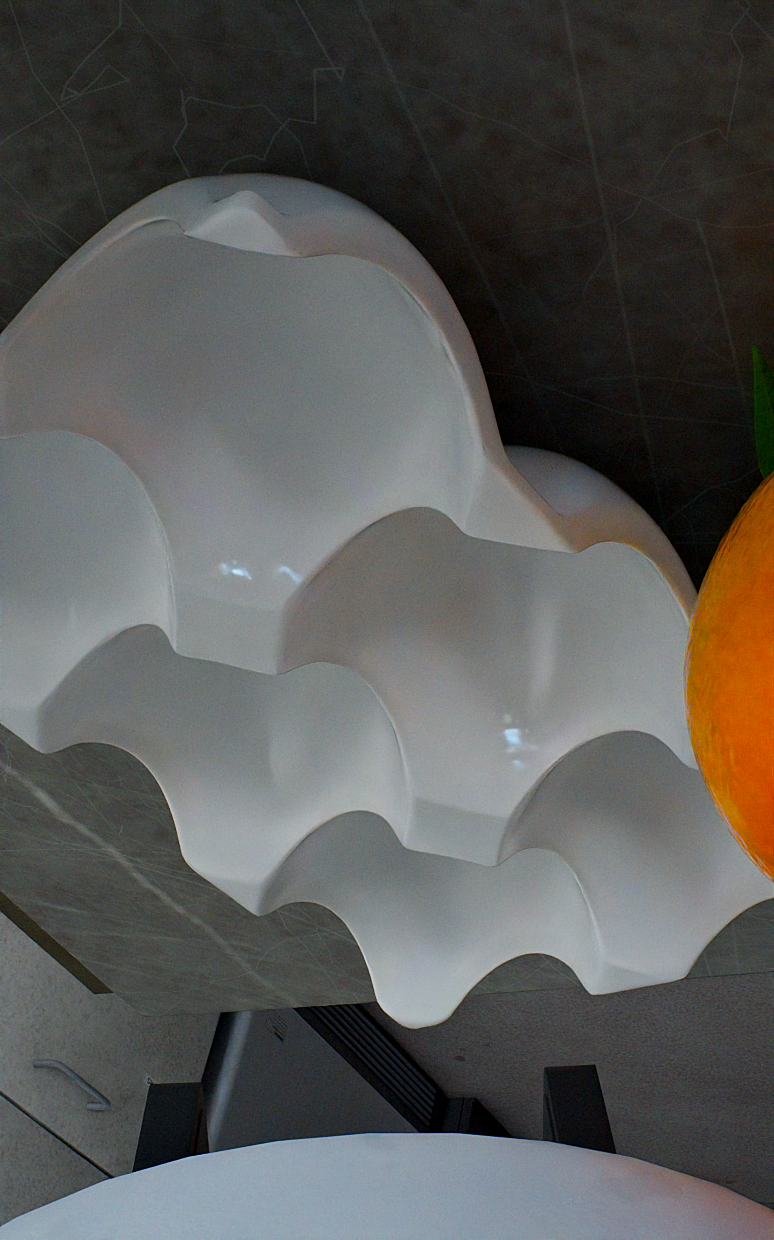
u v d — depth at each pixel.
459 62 0.198
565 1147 0.100
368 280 0.220
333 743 0.284
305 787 0.285
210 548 0.227
